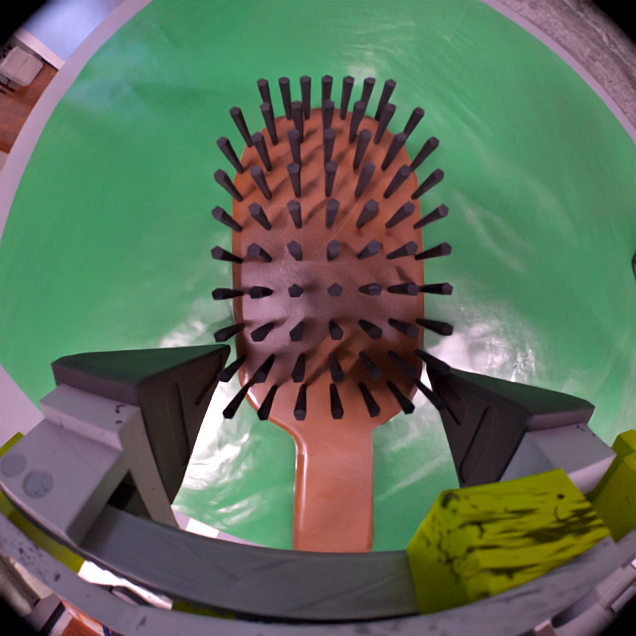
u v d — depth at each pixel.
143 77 0.097
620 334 0.117
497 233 0.110
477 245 0.109
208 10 0.091
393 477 0.122
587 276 0.111
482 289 0.111
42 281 0.109
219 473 0.121
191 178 0.105
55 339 0.113
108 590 0.111
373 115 0.101
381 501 0.124
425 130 0.102
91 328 0.113
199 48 0.095
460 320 0.114
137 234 0.108
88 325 0.112
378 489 0.123
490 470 0.052
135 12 0.086
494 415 0.057
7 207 0.102
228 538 0.128
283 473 0.121
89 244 0.108
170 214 0.108
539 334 0.113
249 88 0.101
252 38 0.095
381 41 0.097
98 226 0.107
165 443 0.051
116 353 0.059
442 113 0.101
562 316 0.112
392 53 0.098
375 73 0.098
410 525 0.127
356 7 0.094
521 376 0.117
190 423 0.066
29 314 0.111
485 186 0.107
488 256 0.109
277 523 0.125
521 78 0.099
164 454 0.050
